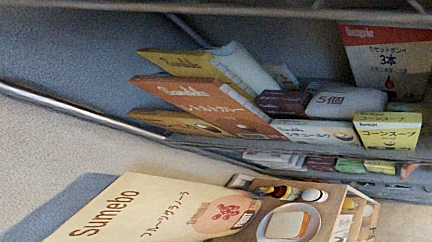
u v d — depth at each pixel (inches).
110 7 3.94
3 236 9.08
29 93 8.65
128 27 12.08
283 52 16.67
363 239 45.90
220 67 10.02
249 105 9.65
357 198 36.76
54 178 10.21
